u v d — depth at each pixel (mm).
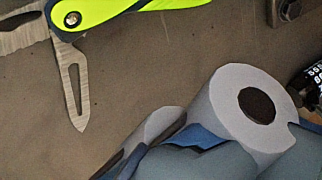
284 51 411
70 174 382
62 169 376
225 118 114
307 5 378
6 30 296
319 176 119
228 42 377
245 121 115
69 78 324
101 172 142
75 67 332
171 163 105
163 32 346
